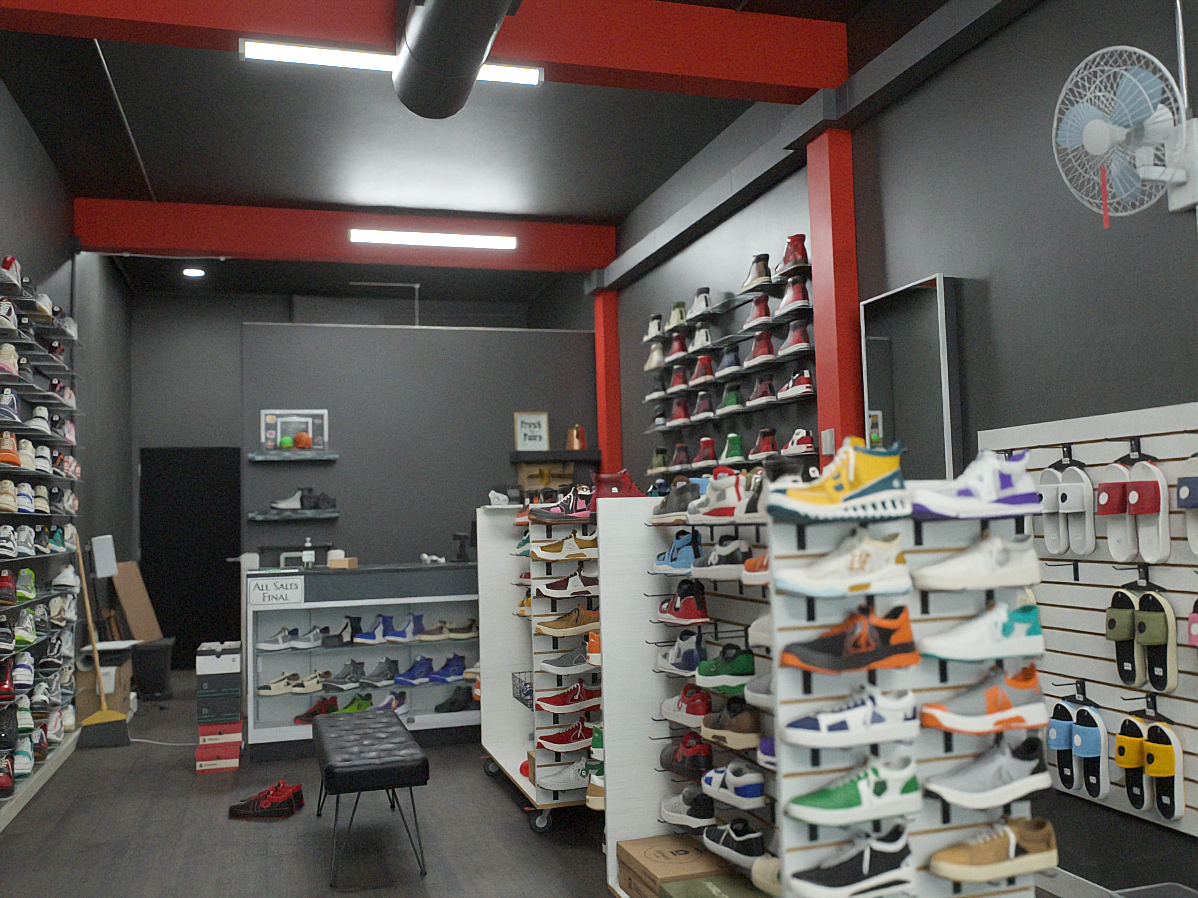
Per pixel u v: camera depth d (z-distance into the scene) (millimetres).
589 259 8076
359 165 6600
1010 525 2445
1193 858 3047
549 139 6239
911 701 2227
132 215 7161
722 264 6210
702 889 2934
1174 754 3038
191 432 9962
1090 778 3361
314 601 6025
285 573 5985
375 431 7868
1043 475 3540
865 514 2195
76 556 7049
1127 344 3268
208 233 7293
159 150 6240
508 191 7209
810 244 5191
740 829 2959
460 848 4259
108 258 8519
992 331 3881
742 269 5946
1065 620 3506
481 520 5602
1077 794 3460
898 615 2284
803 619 2273
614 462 8018
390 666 6327
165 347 9949
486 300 10781
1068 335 3510
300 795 4933
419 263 7828
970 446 4009
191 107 5614
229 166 6551
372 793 5162
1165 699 3114
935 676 2359
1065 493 3391
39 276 6002
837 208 4769
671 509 3290
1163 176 2968
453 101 3926
